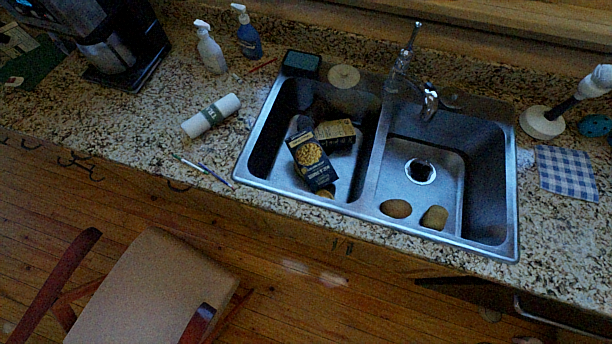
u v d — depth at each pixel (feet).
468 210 2.851
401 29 2.689
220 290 3.452
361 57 3.015
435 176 3.110
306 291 4.728
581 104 2.694
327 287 4.748
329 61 3.096
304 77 2.982
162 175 2.492
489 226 2.453
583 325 2.947
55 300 3.038
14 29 2.993
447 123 2.905
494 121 2.692
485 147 2.888
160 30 2.936
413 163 3.253
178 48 3.223
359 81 2.946
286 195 2.371
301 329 4.474
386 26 2.710
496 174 2.578
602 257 2.123
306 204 2.346
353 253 4.002
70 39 3.318
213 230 5.217
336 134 3.094
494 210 2.451
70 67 3.108
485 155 2.857
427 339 4.388
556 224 2.241
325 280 4.798
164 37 3.019
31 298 4.732
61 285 2.963
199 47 2.753
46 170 5.843
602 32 2.059
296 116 3.495
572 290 2.023
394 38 2.775
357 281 4.785
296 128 3.427
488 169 2.730
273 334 4.447
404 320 4.510
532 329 4.431
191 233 5.197
